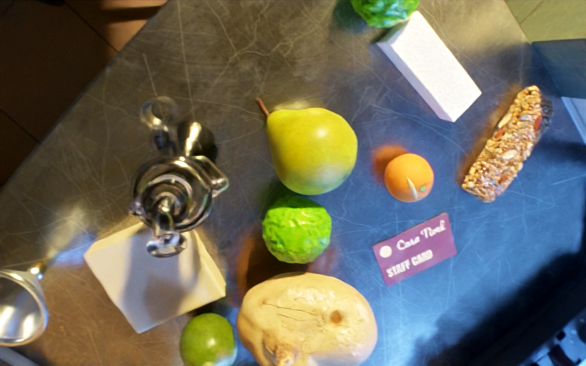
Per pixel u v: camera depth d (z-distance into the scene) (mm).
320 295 298
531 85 361
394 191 334
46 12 1047
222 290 338
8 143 1133
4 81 1078
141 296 322
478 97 354
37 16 1045
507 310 492
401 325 419
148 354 372
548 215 457
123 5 1085
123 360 369
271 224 304
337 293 302
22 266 321
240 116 320
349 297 301
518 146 354
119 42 1114
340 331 288
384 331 417
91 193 315
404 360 483
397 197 337
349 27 314
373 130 345
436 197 378
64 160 302
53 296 335
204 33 295
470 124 361
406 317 417
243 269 362
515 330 496
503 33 340
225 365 322
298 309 293
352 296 303
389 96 338
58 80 1111
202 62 301
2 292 286
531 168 390
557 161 394
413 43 303
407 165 325
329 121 277
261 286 328
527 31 371
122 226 328
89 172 309
